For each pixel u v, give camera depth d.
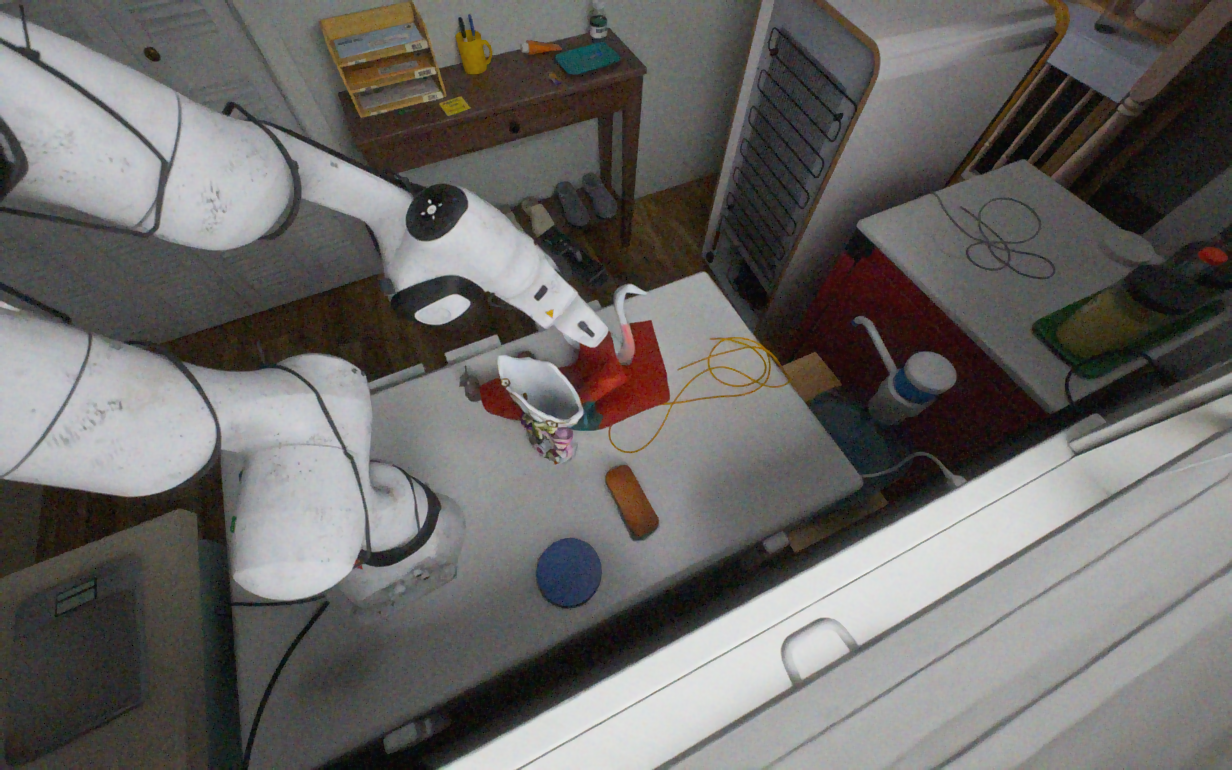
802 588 0.476
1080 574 0.256
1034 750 0.148
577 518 0.788
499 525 0.783
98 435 0.310
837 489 0.810
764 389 0.905
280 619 0.716
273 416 0.417
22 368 0.281
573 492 0.809
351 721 0.654
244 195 0.366
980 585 0.333
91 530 1.631
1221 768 0.102
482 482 0.818
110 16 1.199
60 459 0.302
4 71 0.266
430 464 0.835
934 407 1.135
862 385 1.333
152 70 1.311
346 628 0.710
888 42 1.049
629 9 1.684
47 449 0.295
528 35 1.613
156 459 0.338
